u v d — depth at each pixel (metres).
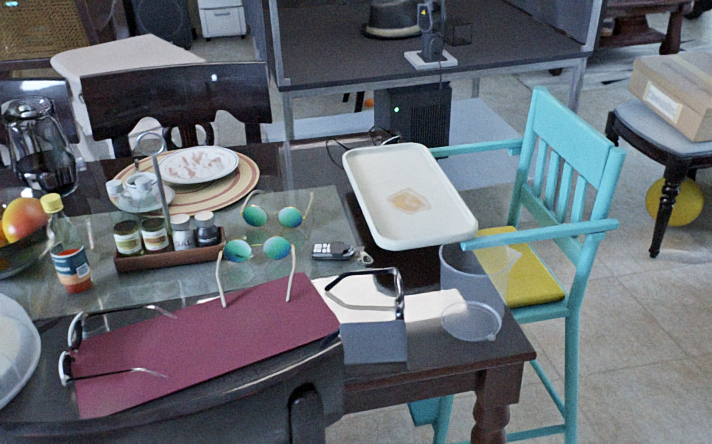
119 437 0.718
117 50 2.633
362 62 2.262
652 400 1.914
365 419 1.864
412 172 1.421
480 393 1.103
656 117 2.426
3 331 1.055
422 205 1.301
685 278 2.395
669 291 2.333
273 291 1.156
